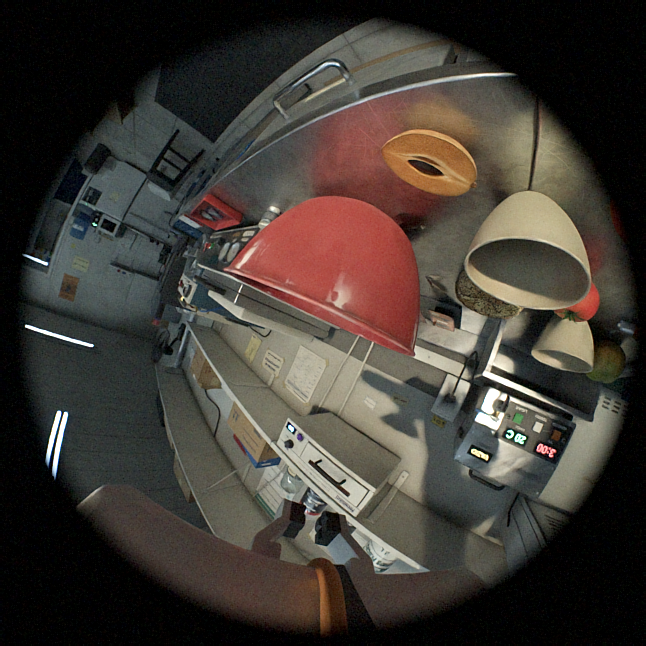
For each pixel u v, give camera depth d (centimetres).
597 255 8.3
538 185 8.4
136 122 85.3
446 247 23.3
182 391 144.1
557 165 6.0
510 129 6.3
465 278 23.8
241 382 84.6
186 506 96.8
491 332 42.6
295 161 19.3
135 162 160.2
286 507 8.9
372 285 16.4
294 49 38.5
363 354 73.8
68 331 161.0
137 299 258.3
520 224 8.1
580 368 16.1
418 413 57.1
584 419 17.5
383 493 48.0
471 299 26.6
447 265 27.3
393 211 21.9
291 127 15.2
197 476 78.5
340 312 14.9
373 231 18.0
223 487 80.5
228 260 42.4
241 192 31.1
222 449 108.1
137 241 247.0
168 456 131.0
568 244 6.1
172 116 83.6
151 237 228.8
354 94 10.5
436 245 24.1
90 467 68.5
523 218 8.0
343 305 15.3
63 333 149.6
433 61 7.3
